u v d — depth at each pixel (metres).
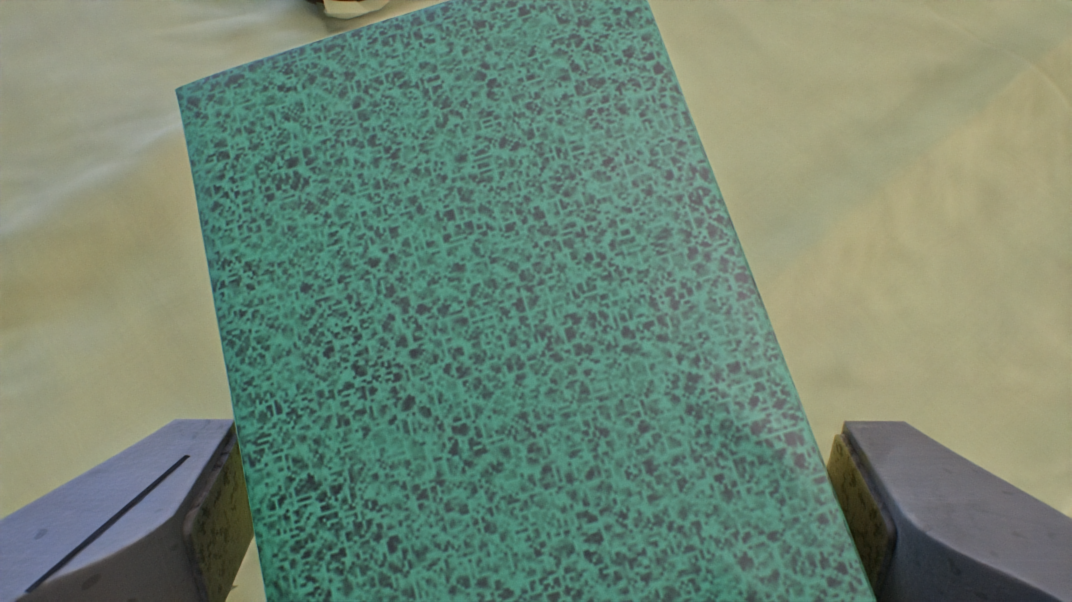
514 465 0.095
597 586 0.091
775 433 0.093
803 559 0.089
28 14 0.318
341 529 0.095
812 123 0.301
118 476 0.094
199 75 0.306
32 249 0.263
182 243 0.272
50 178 0.282
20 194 0.279
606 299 0.099
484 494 0.094
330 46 0.113
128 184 0.274
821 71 0.313
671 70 0.107
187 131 0.112
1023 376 0.255
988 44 0.319
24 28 0.315
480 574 0.092
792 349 0.258
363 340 0.101
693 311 0.098
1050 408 0.250
